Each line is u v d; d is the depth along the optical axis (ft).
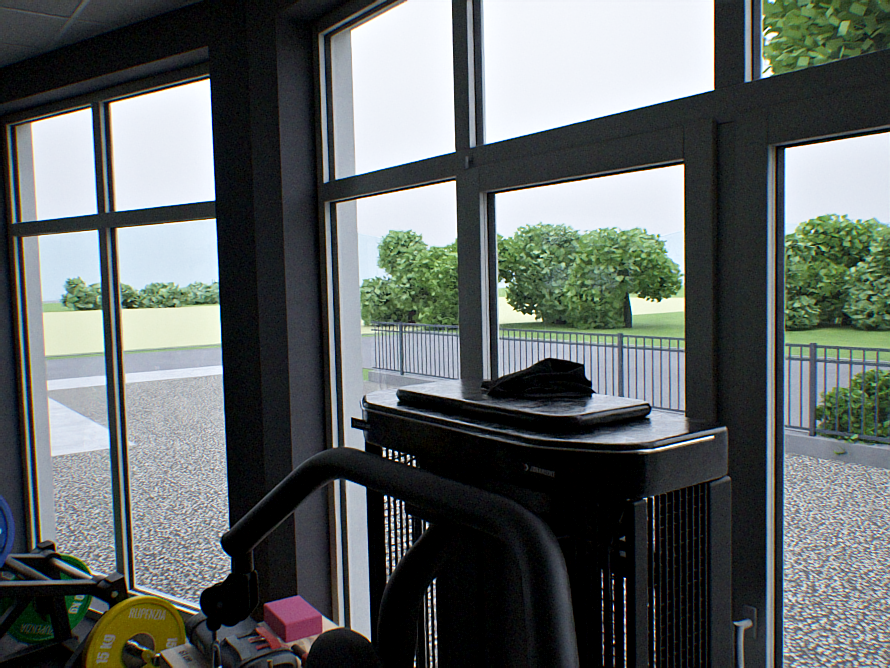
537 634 3.879
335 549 11.202
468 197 8.212
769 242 5.574
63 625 13.011
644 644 4.564
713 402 5.999
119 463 14.694
